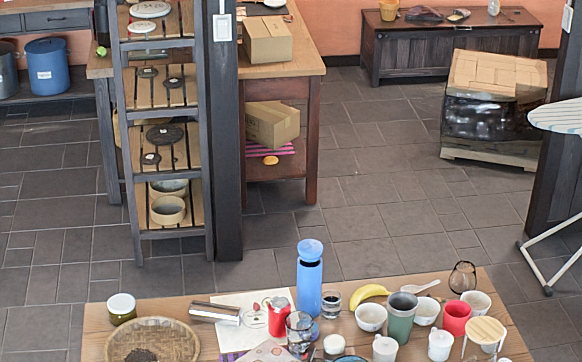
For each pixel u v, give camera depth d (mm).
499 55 4799
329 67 5690
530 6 5687
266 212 4128
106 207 4141
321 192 4296
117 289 3576
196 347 2182
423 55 5350
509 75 4550
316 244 2235
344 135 4836
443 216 4115
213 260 3772
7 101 4881
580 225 3963
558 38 5870
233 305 2383
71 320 3384
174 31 3204
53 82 4899
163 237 3663
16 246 3828
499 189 4341
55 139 4756
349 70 5651
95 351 2194
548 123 3205
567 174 3767
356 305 2361
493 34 5338
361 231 3995
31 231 3941
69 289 3564
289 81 3804
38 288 3561
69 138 4767
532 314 3454
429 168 4522
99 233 3943
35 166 4483
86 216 4067
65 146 4690
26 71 5261
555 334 3338
